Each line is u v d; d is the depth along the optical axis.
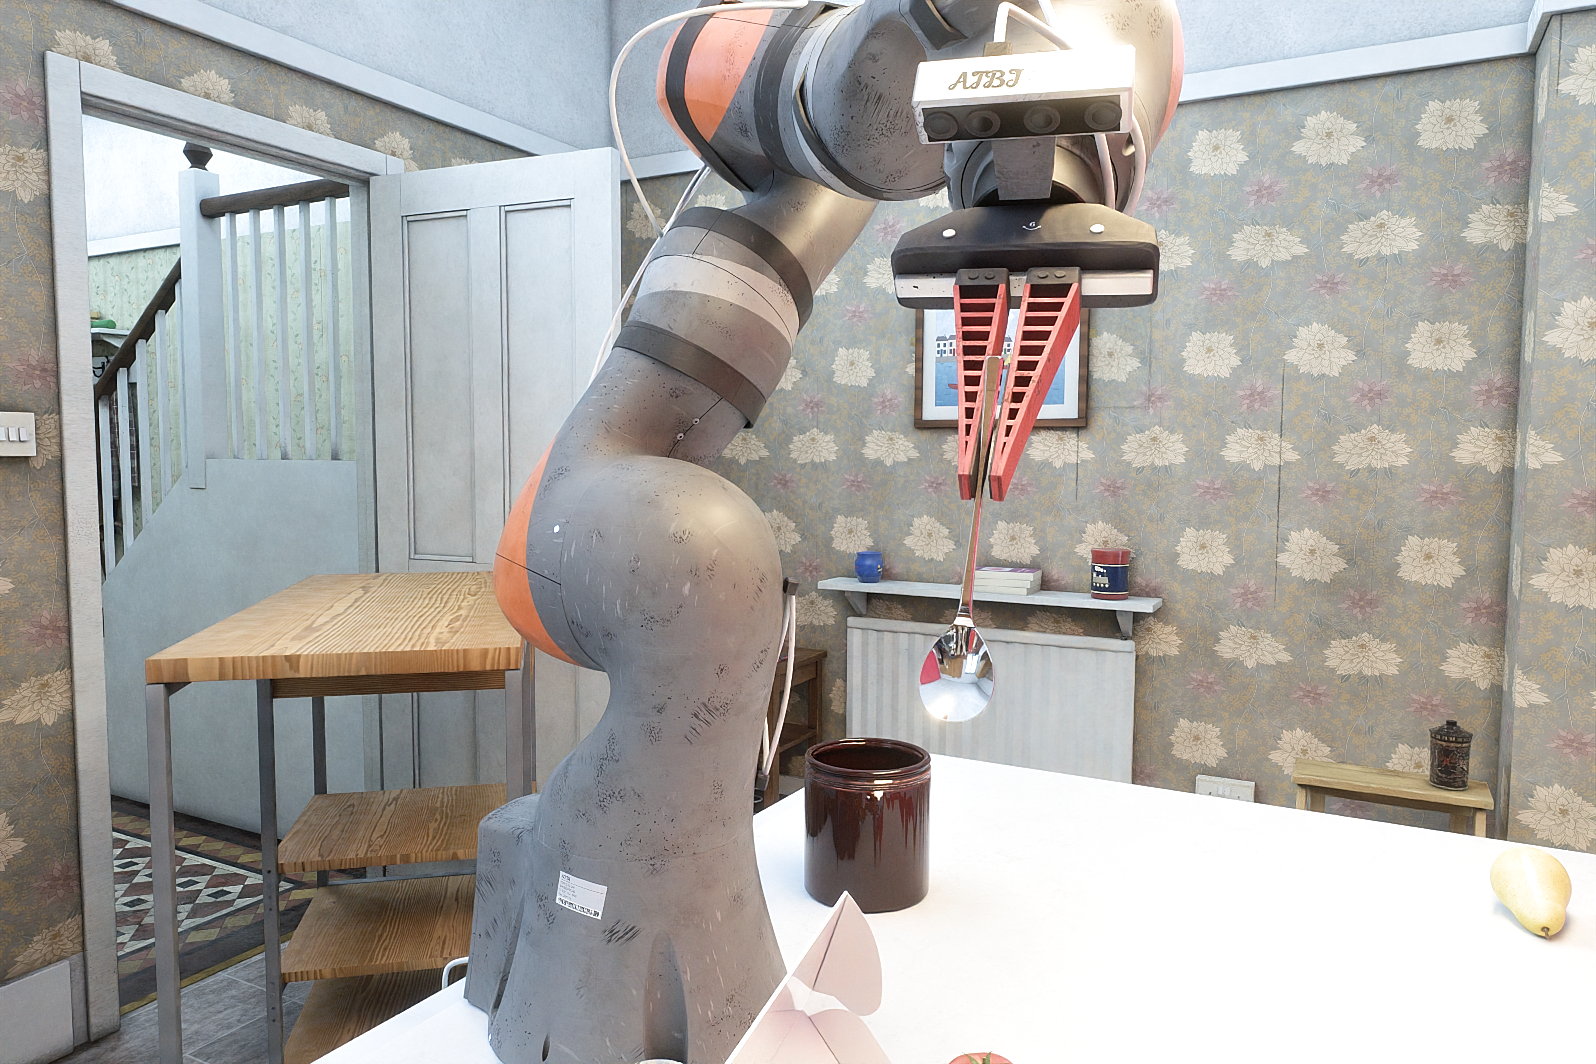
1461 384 2.598
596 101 3.659
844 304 3.355
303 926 2.281
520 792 1.590
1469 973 0.928
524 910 0.814
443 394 2.799
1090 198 0.490
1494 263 2.552
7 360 2.110
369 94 2.817
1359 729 2.749
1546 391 2.314
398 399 2.844
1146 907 1.060
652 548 0.736
